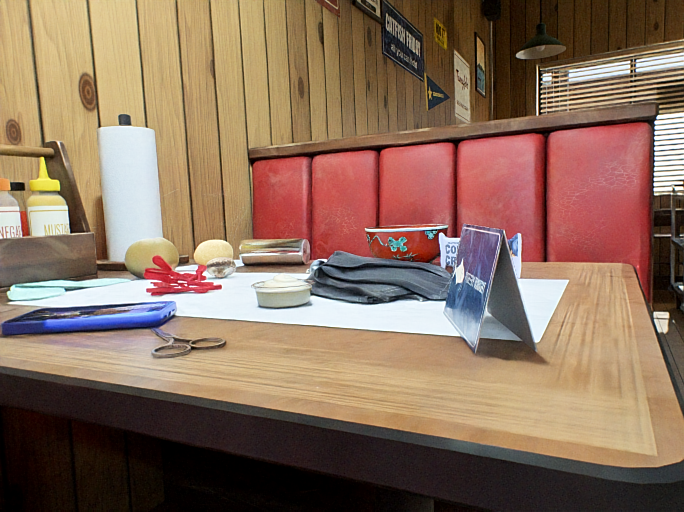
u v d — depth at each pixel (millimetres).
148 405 327
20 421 1063
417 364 356
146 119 1344
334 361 371
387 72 2800
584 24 4761
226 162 1623
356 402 291
